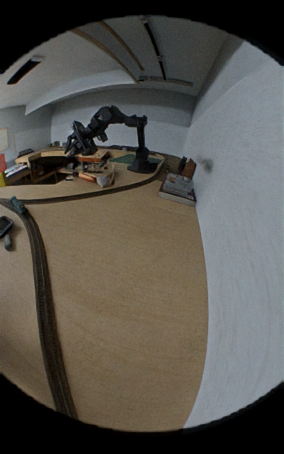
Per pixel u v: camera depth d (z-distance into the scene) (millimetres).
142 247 324
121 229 364
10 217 298
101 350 127
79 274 232
